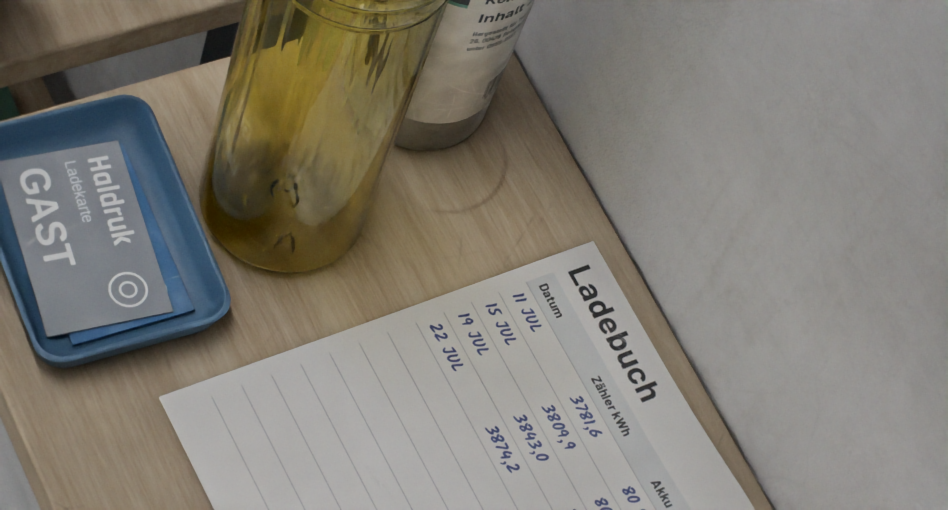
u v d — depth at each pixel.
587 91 1.038
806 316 0.932
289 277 0.997
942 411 0.867
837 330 0.915
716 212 0.971
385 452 0.964
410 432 0.972
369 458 0.961
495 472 0.972
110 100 0.999
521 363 1.001
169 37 1.261
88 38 1.227
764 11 0.895
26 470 0.941
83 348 0.954
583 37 1.027
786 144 0.909
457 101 1.011
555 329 1.013
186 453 0.944
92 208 0.985
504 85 1.073
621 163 1.030
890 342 0.885
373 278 1.006
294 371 0.974
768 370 0.971
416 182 1.036
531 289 1.020
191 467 0.942
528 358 1.003
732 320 0.985
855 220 0.882
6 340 0.951
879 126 0.850
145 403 0.952
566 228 1.042
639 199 1.026
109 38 1.233
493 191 1.043
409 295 1.006
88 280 0.967
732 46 0.922
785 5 0.881
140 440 0.943
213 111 1.030
